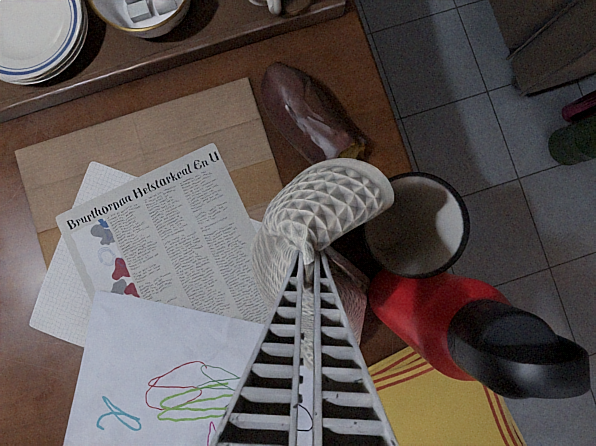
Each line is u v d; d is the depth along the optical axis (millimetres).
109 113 472
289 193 209
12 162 468
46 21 449
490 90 1268
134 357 452
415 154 1255
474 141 1258
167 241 457
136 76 466
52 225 459
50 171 463
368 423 111
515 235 1240
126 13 463
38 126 471
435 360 267
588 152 1119
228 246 457
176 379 450
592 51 887
